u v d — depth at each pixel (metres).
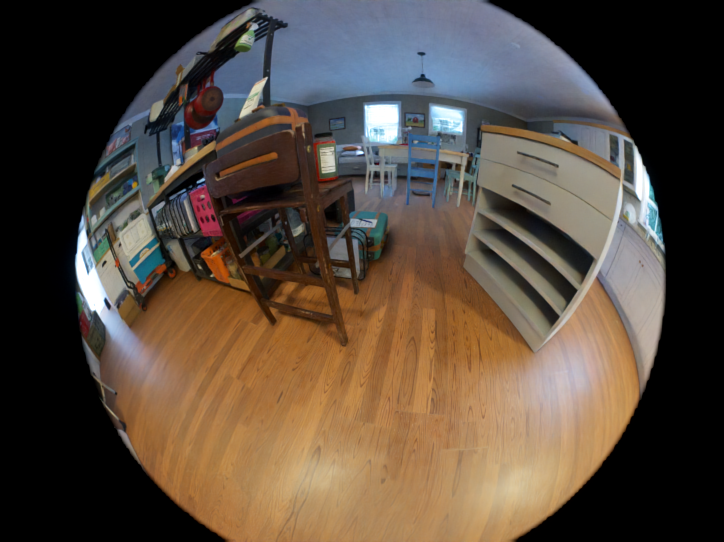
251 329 0.838
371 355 0.751
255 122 0.339
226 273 0.957
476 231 1.010
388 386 0.640
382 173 2.299
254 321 0.881
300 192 0.486
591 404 0.260
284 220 0.794
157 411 0.289
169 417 0.315
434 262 1.266
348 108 3.706
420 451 0.430
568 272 0.447
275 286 1.105
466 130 3.399
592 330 0.608
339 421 0.531
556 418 0.345
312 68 1.598
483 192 0.867
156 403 0.321
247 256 0.794
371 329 0.857
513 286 0.846
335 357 0.744
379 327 0.865
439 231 1.661
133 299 0.725
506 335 0.763
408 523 0.192
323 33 0.672
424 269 1.205
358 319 0.905
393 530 0.170
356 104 3.598
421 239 1.531
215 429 0.397
